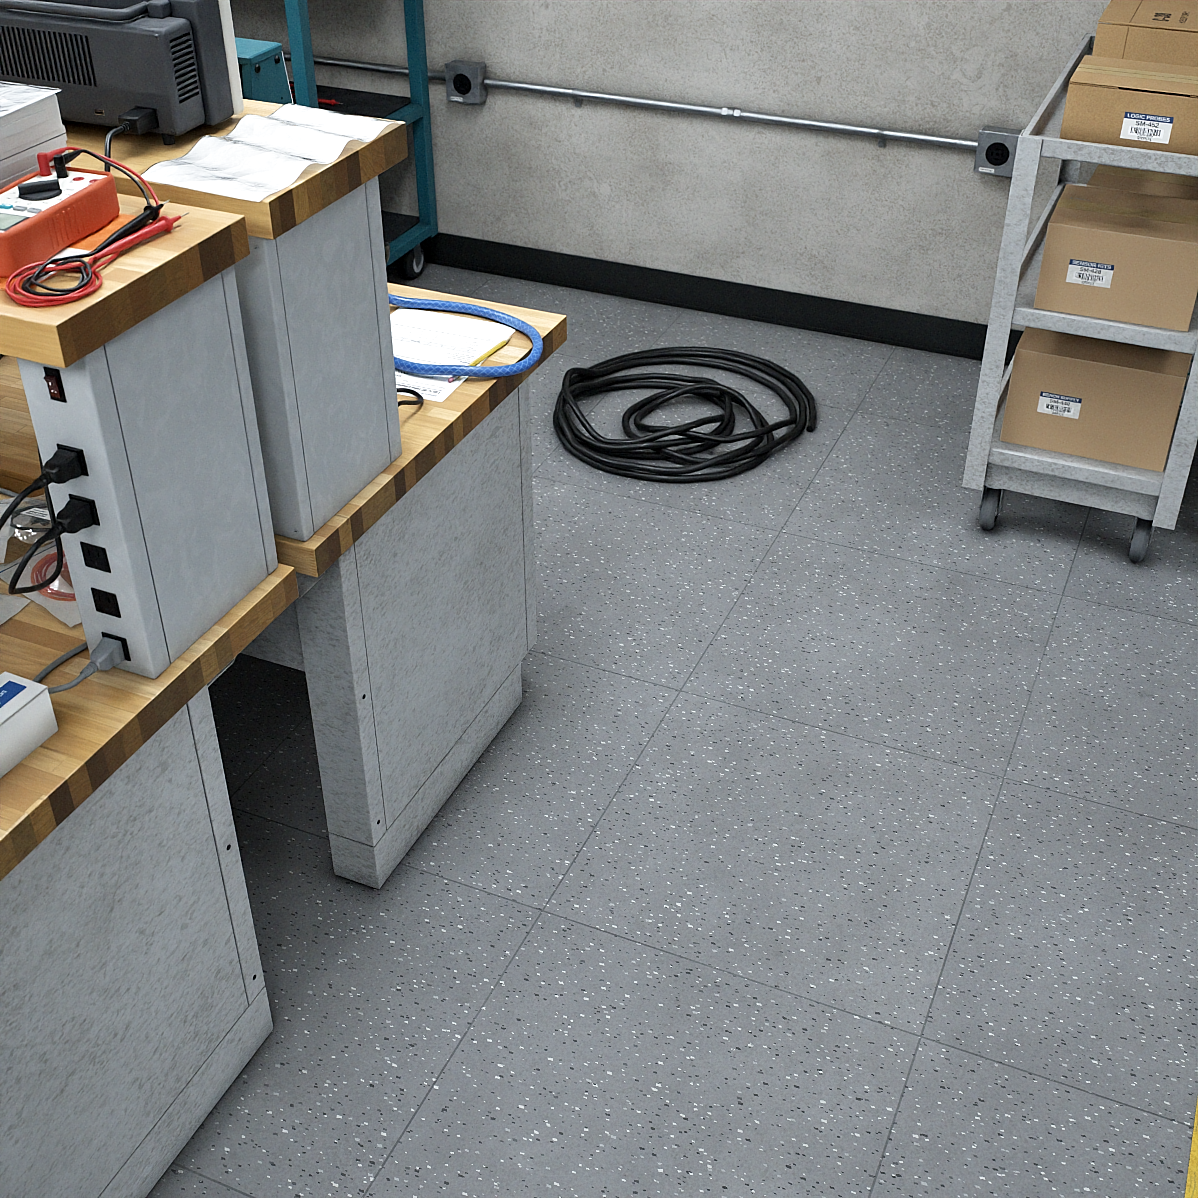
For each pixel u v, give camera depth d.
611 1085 2.125
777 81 3.837
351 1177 2.006
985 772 2.663
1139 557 3.170
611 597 3.112
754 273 4.151
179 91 1.732
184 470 1.623
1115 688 2.858
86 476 1.524
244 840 2.531
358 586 2.127
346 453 1.933
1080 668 2.909
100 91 1.758
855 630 3.014
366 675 2.211
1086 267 2.955
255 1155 2.034
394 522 2.183
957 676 2.890
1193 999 2.246
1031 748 2.716
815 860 2.487
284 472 1.838
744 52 3.832
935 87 3.684
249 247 1.673
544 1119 2.079
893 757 2.697
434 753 2.506
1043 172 3.686
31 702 1.543
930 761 2.688
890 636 2.997
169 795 1.810
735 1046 2.179
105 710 1.618
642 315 4.253
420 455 2.084
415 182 4.445
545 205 4.306
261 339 1.738
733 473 3.505
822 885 2.440
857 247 3.987
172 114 1.738
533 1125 2.071
